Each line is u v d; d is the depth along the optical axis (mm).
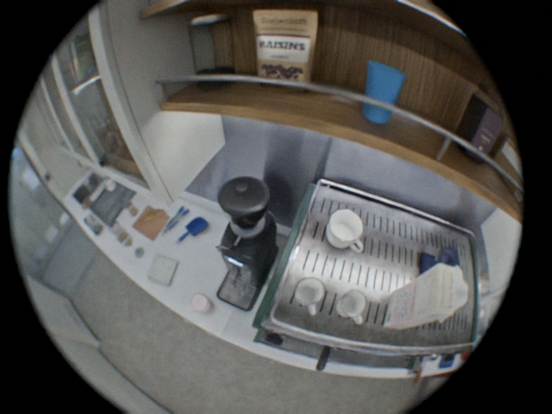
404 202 569
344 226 510
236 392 1029
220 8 327
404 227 508
